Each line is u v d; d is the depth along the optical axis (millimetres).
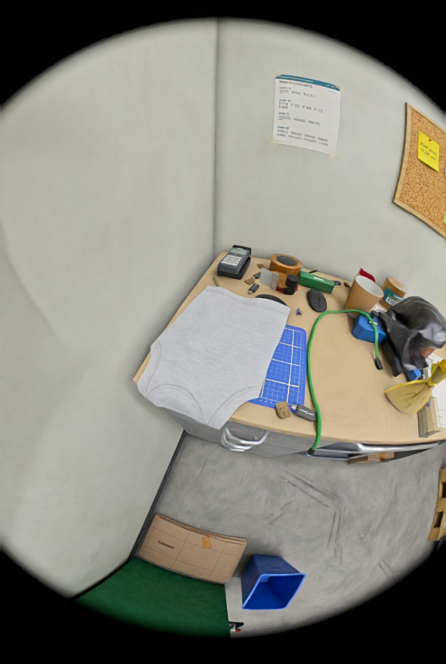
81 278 206
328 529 507
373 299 378
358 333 395
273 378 334
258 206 552
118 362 333
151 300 404
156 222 330
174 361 352
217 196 565
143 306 379
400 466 662
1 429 88
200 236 567
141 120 155
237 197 549
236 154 429
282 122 298
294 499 706
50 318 170
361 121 182
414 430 215
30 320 140
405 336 301
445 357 339
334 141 286
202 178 438
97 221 197
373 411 271
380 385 310
